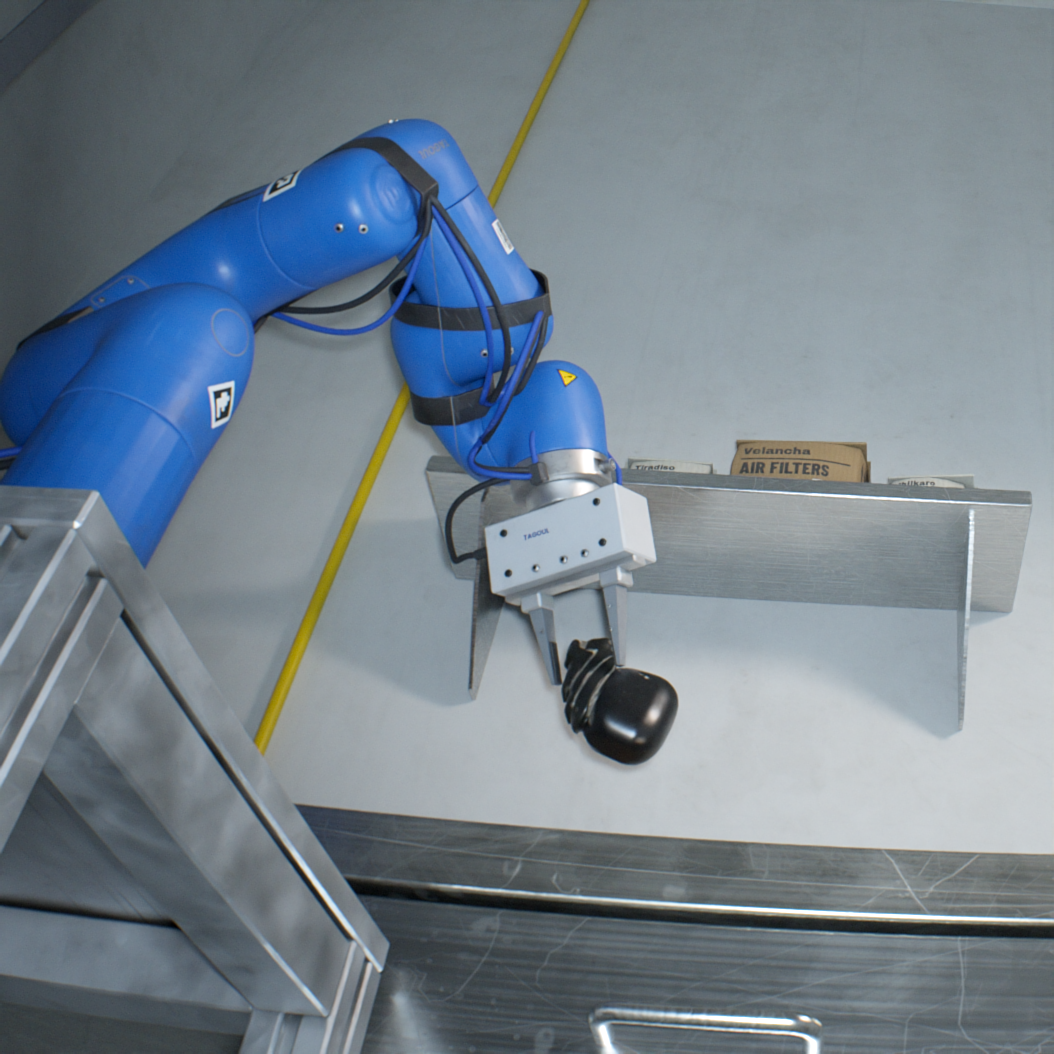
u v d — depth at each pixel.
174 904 0.453
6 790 0.328
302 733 1.234
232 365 0.659
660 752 1.258
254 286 0.841
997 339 1.779
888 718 1.309
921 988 0.609
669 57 2.310
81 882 0.532
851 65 2.330
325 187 0.815
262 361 1.638
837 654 1.365
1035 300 1.850
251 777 0.468
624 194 1.978
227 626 1.321
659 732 0.900
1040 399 1.692
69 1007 0.541
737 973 0.608
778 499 1.305
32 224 1.602
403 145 0.879
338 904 0.535
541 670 1.320
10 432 0.668
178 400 0.618
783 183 2.030
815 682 1.336
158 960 0.537
